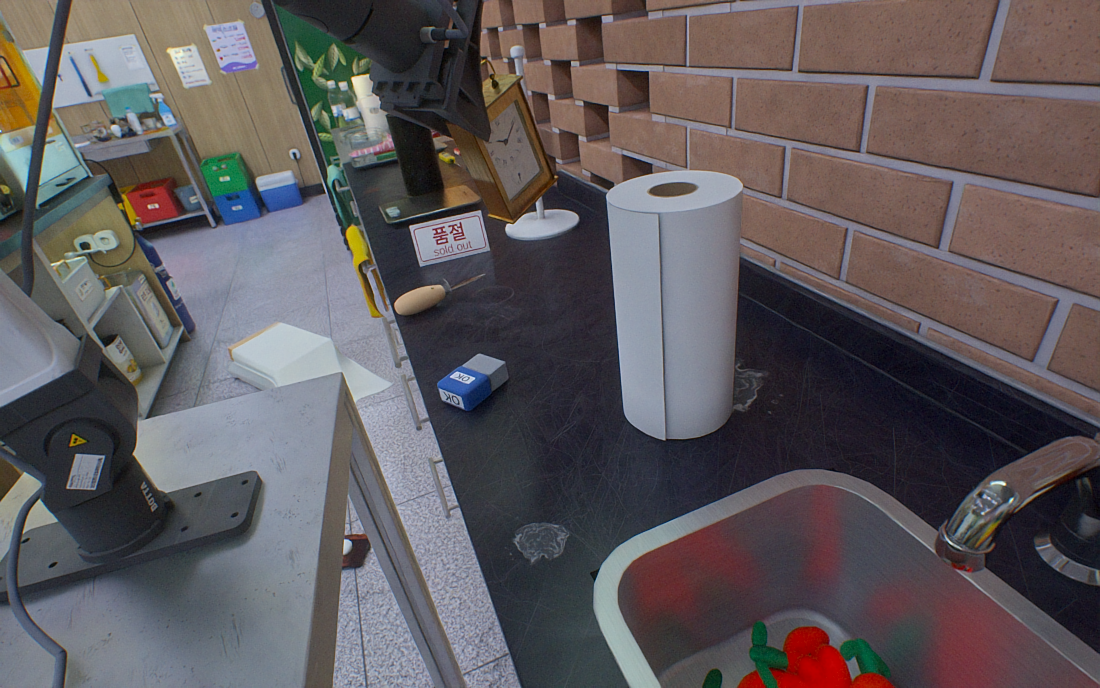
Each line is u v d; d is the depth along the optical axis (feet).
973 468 1.486
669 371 1.610
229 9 15.410
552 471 1.701
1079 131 1.229
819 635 1.561
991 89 1.375
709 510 1.482
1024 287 1.440
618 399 1.958
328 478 1.636
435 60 1.468
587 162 3.713
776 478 1.543
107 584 1.409
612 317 2.464
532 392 2.067
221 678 1.151
